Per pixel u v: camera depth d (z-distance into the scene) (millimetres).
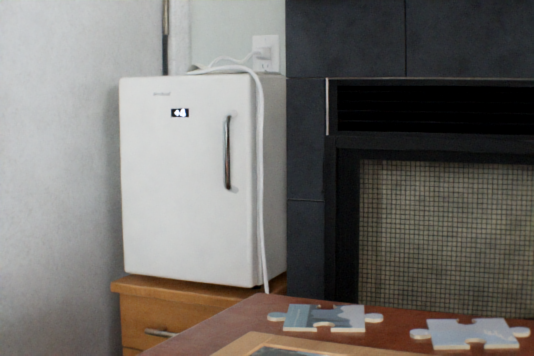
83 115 1554
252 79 1357
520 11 1199
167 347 533
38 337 1422
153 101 1433
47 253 1451
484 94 1259
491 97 1261
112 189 1664
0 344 1316
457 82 1269
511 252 1502
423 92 1301
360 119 1497
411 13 1279
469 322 576
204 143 1395
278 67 1728
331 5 1339
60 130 1482
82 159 1556
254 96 1367
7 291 1338
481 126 1268
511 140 1197
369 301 1564
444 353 509
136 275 1553
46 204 1446
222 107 1372
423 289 1590
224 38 1785
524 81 1220
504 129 1258
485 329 547
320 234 1390
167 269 1457
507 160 1245
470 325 559
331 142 1330
